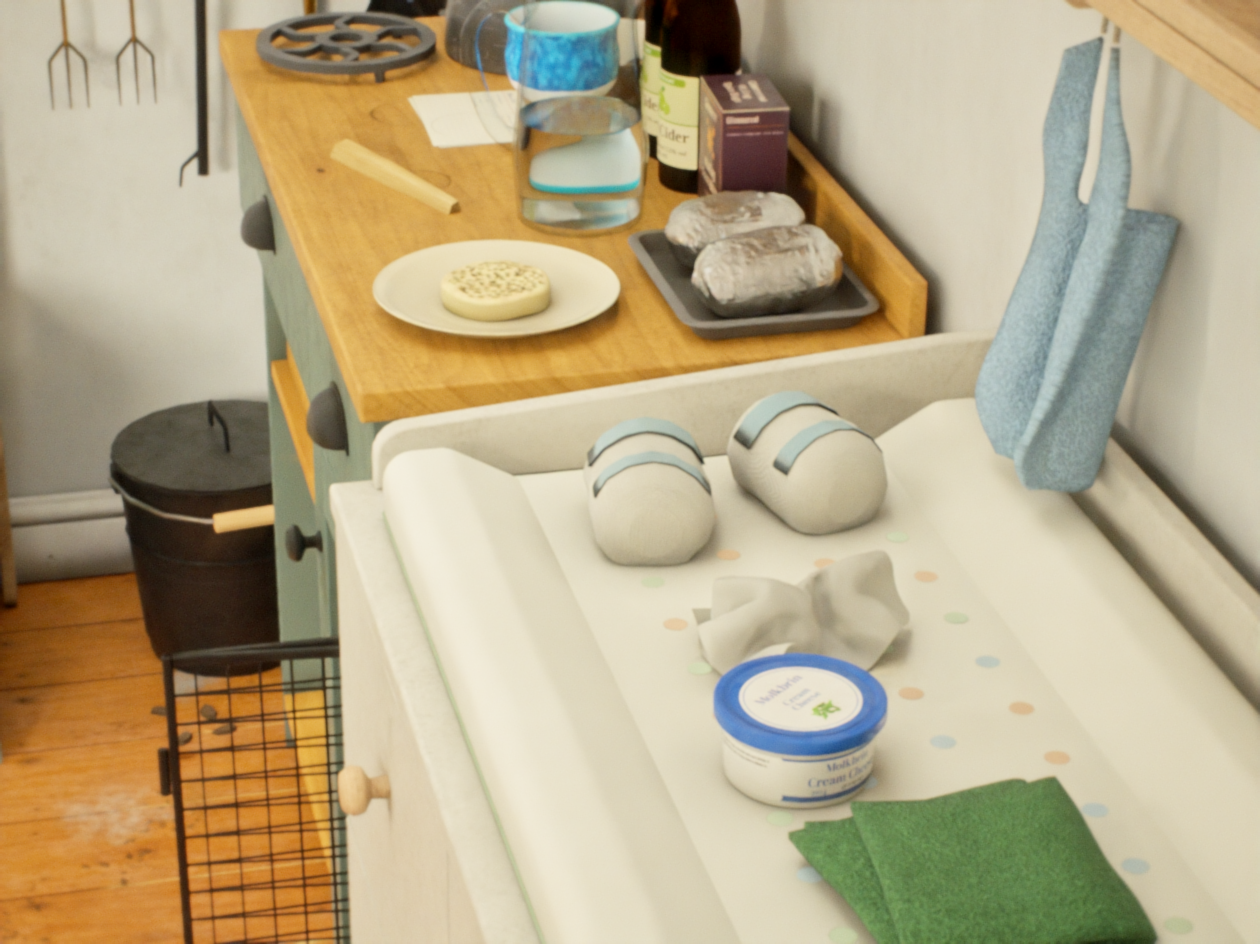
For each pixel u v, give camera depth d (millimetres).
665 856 1486
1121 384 1810
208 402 3445
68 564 3672
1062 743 1620
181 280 3556
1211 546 1729
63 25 3324
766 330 2223
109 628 3569
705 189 2458
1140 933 1430
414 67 2839
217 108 3470
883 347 2008
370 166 2545
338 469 2398
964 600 1773
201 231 3534
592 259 2321
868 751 1556
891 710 1651
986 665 1699
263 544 3376
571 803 1505
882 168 2344
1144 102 1816
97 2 3377
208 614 3409
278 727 3357
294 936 2976
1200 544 1731
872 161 2367
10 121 3414
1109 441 1863
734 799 1562
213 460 3371
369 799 1810
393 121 2688
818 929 1452
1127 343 1794
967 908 1427
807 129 2539
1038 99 1993
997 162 2083
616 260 2373
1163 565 1769
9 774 3257
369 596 1817
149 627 3479
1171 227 1767
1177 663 1648
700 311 2270
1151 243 1764
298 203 2486
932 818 1502
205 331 3594
